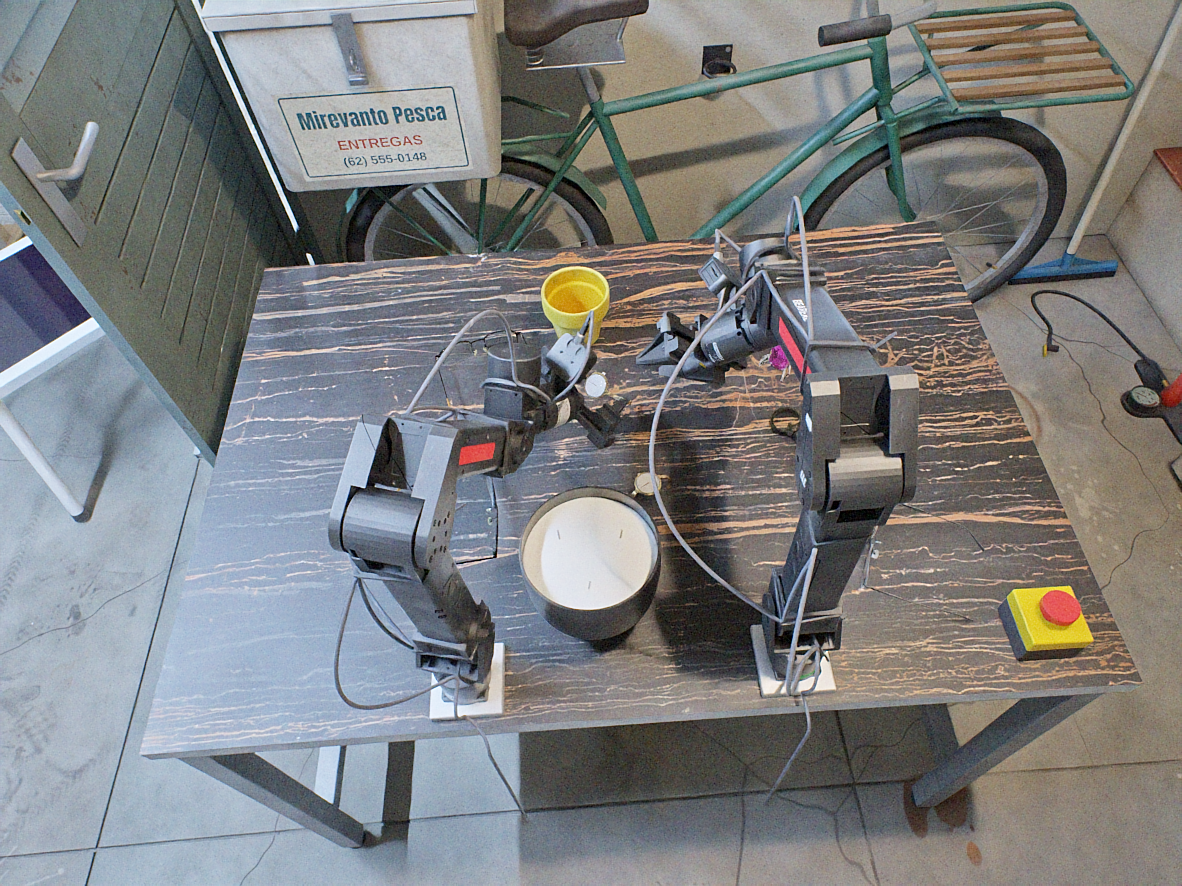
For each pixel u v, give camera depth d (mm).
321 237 2289
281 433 1208
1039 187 1930
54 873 1590
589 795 1627
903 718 1689
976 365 1229
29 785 1685
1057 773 1619
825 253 1380
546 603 883
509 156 1761
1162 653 1747
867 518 693
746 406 1202
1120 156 2095
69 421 2228
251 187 1975
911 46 1945
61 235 1187
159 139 1540
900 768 1634
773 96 2026
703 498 1115
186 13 1701
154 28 1568
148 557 1977
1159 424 2080
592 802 1620
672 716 955
